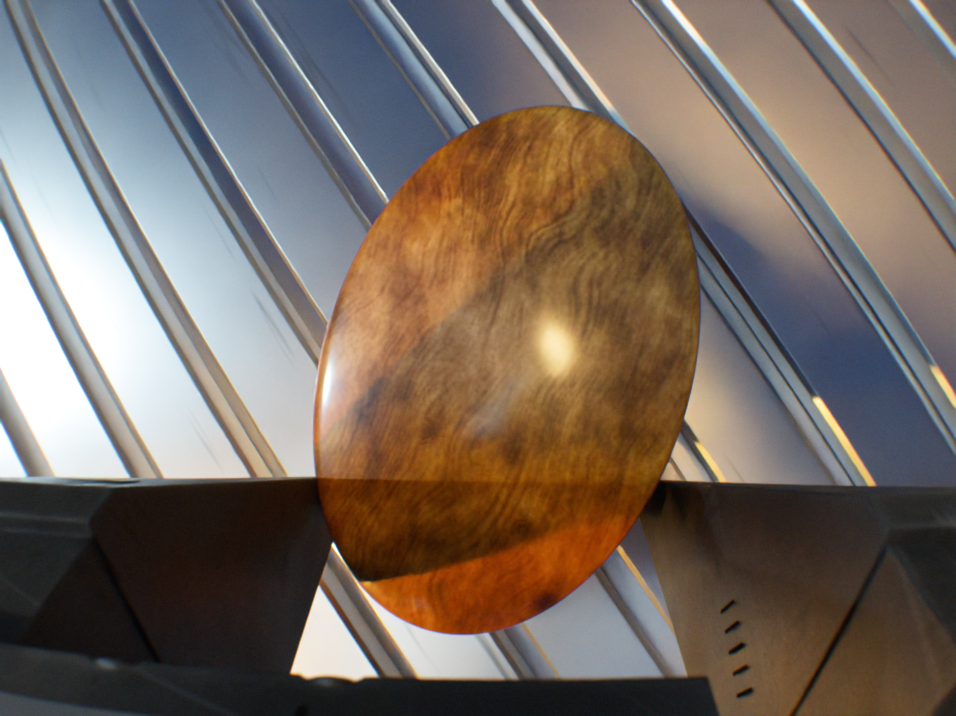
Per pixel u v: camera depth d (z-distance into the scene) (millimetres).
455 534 119
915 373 178
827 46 176
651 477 120
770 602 76
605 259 120
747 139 186
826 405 170
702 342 173
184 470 184
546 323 119
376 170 182
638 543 172
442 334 120
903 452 167
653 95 177
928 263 169
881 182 171
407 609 122
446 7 183
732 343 172
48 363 189
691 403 173
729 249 173
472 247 122
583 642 172
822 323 171
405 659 177
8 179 206
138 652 59
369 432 122
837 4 173
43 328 190
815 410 174
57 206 191
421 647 176
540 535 119
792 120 173
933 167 169
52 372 189
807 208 180
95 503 54
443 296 121
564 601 173
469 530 119
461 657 175
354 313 125
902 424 168
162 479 86
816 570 65
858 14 173
